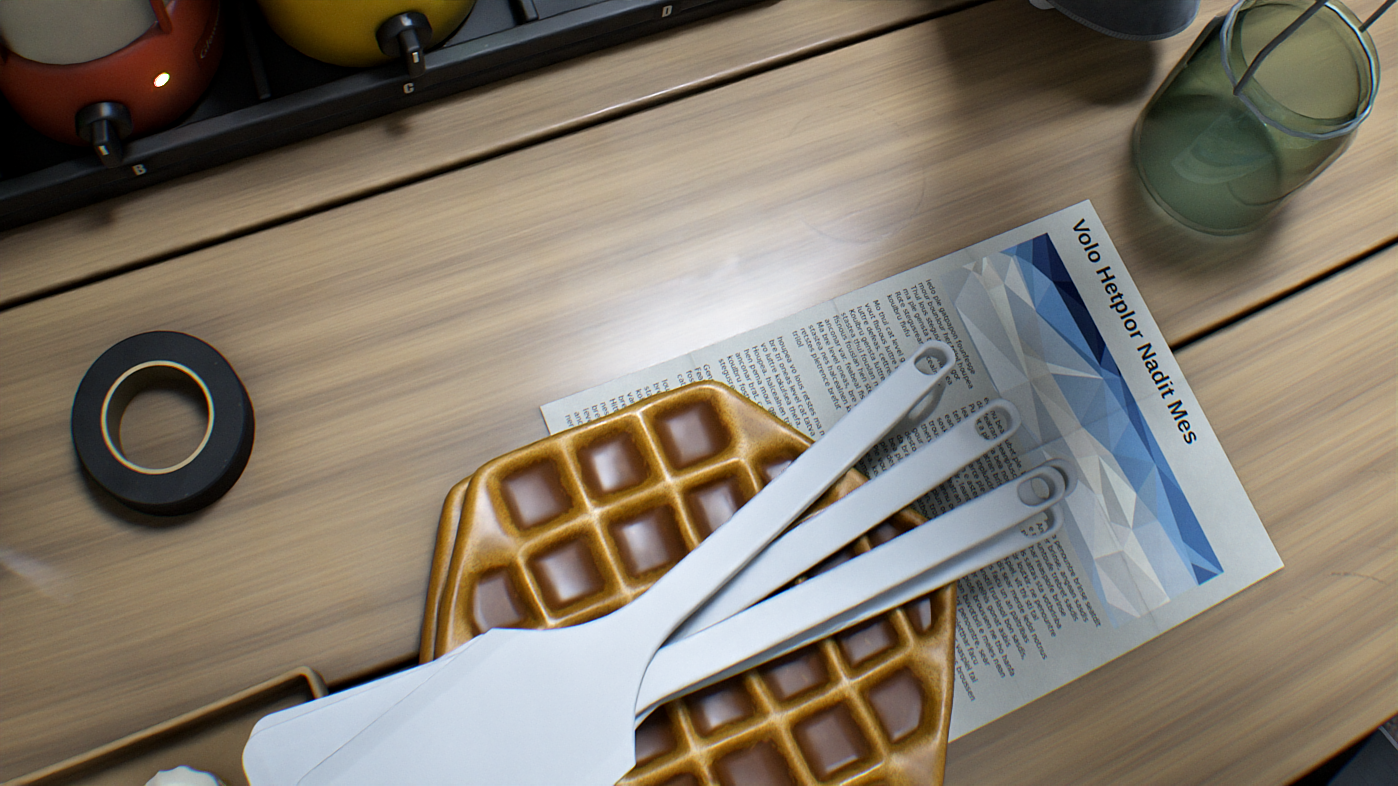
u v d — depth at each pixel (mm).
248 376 498
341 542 474
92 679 431
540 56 573
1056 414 545
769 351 539
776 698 445
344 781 357
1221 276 589
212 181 533
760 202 571
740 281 552
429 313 523
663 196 565
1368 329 588
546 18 566
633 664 406
